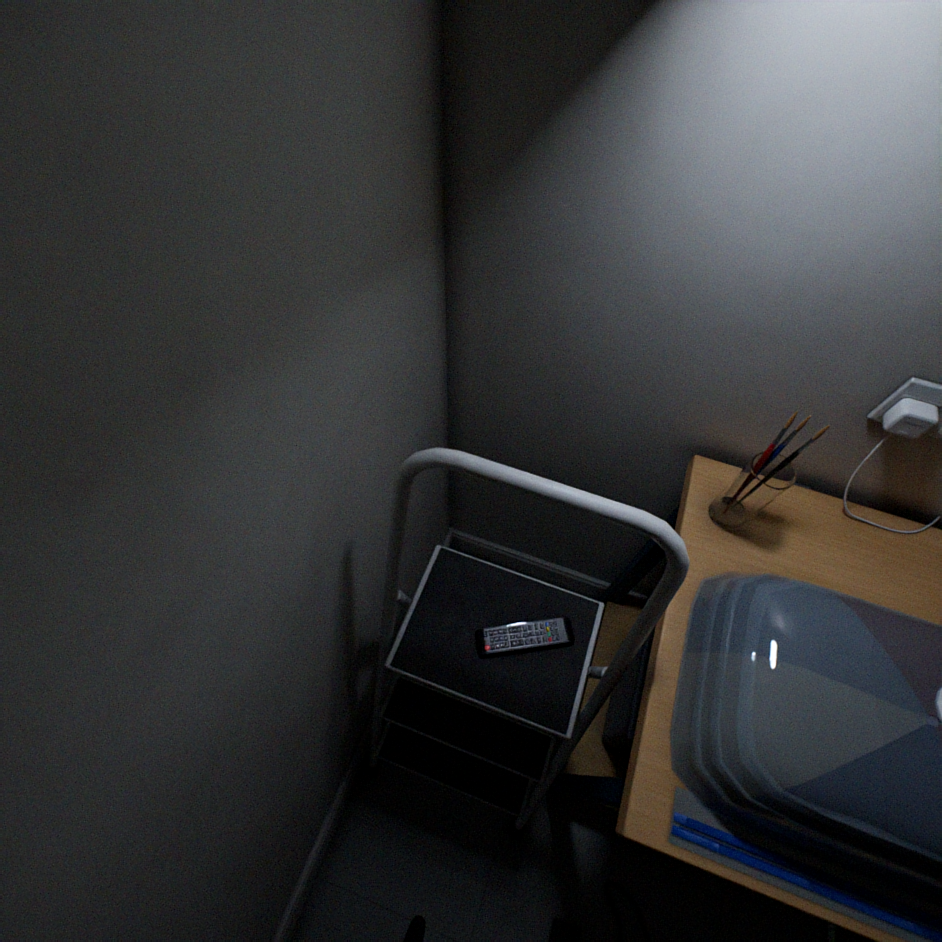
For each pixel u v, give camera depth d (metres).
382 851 1.377
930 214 0.531
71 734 0.366
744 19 0.459
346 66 0.417
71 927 0.439
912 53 0.441
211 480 0.424
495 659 0.949
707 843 0.648
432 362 0.905
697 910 1.340
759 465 0.763
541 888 1.351
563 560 1.584
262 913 1.016
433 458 0.624
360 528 0.824
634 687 1.181
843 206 0.552
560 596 1.009
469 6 0.520
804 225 0.580
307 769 0.988
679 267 0.672
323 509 0.660
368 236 0.541
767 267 0.633
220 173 0.331
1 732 0.310
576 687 0.930
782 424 0.833
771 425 0.842
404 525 0.731
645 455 1.020
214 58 0.300
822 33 0.450
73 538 0.314
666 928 1.320
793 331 0.692
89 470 0.310
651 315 0.747
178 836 0.572
